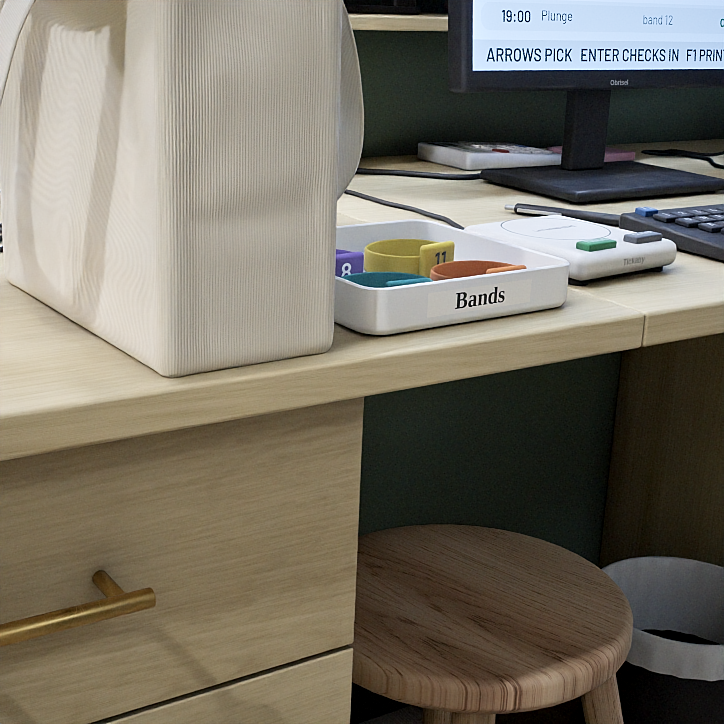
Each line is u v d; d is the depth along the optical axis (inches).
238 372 25.16
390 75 55.78
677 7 49.97
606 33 48.09
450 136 58.61
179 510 26.75
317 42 24.40
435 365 27.70
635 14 48.76
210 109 23.37
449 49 45.15
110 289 26.16
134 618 26.87
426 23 49.03
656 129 66.14
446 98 57.87
